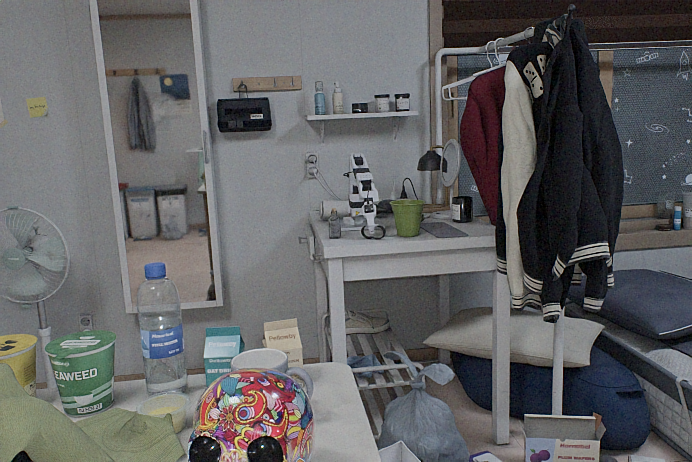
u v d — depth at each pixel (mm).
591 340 2192
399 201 2010
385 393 2384
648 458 1956
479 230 2013
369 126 2600
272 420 592
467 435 2149
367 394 2382
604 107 1691
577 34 1654
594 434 1902
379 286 2736
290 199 2614
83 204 2510
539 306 1785
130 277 2467
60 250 2176
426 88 2601
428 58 2579
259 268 2652
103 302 2594
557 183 1612
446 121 2623
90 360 869
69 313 2584
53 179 2478
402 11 2530
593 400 1988
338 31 2513
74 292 2571
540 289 1704
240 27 2462
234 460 568
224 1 2436
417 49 2566
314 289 2701
